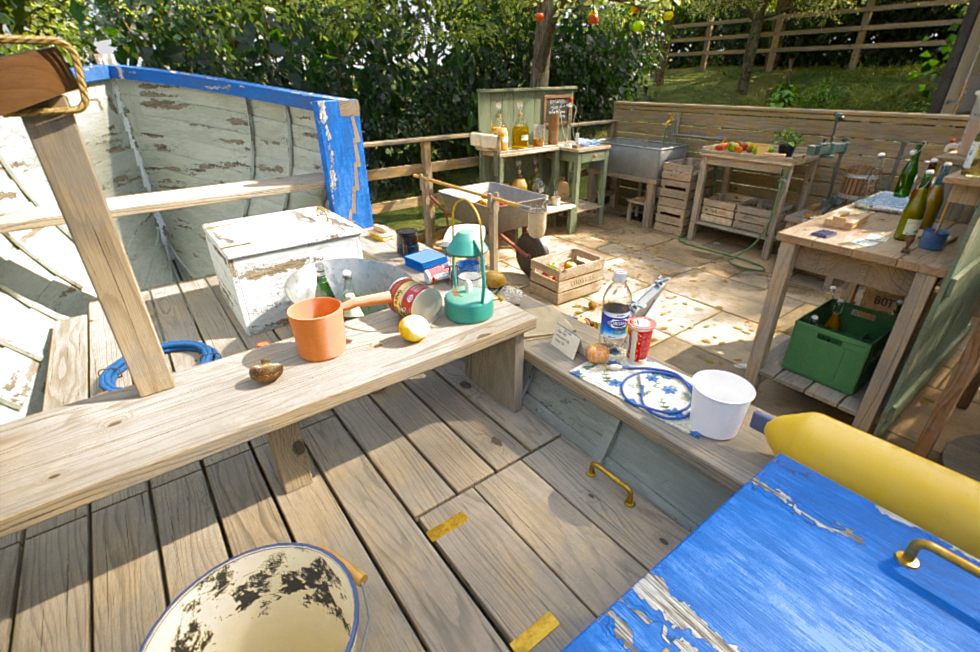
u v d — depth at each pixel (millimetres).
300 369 994
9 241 1984
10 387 1502
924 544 543
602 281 3691
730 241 4776
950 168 2163
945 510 687
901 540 591
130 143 2933
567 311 3420
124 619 828
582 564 909
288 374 978
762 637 492
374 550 942
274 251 1675
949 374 2665
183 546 956
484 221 3878
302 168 2501
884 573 553
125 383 1470
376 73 5826
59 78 695
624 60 8720
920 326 2502
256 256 1645
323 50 5795
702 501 1023
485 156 4709
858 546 584
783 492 660
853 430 806
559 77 7883
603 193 5182
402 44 6505
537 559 920
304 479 1083
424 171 4524
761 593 533
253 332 1733
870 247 1900
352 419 1304
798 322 2234
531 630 801
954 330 2284
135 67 2738
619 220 5506
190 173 2943
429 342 1088
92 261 791
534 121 4978
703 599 528
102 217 778
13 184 2136
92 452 780
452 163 4699
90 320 1858
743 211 4362
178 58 4444
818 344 2195
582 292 3602
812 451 807
